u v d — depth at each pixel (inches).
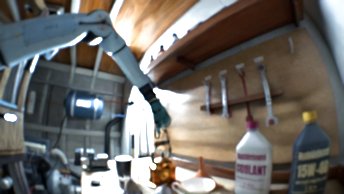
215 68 21.63
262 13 10.93
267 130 13.18
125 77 73.98
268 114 12.26
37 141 28.23
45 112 39.03
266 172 8.88
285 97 11.79
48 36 5.70
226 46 19.23
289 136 10.60
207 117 21.61
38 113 35.88
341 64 4.51
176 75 31.65
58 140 41.67
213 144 19.62
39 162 20.94
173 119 29.09
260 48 14.99
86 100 45.37
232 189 12.43
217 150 18.77
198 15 28.02
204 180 11.76
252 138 11.39
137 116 48.21
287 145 10.55
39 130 33.91
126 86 68.26
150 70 28.27
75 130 47.47
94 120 54.16
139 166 24.75
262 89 14.54
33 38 4.33
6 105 4.87
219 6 22.56
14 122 6.05
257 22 12.71
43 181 20.27
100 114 50.13
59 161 38.39
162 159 16.86
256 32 14.71
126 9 29.26
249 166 10.46
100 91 61.17
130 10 29.94
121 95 69.70
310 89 8.96
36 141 27.84
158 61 25.22
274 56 13.22
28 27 3.50
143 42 45.60
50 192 19.54
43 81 38.47
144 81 21.24
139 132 39.41
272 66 13.48
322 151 4.64
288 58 11.51
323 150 4.58
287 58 11.63
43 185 19.55
